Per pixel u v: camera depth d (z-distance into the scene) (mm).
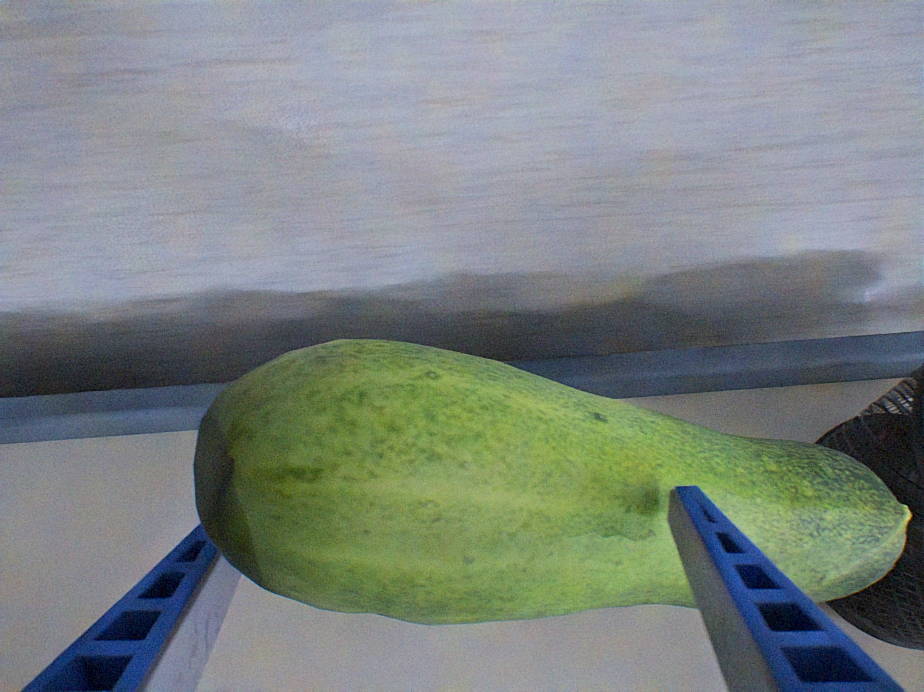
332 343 115
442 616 118
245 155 234
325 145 233
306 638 265
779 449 172
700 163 254
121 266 285
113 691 89
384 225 273
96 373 368
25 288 294
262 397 103
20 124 215
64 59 196
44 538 281
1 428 279
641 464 136
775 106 231
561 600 129
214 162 236
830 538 165
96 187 243
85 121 216
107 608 270
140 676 91
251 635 266
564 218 278
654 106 228
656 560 140
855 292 349
